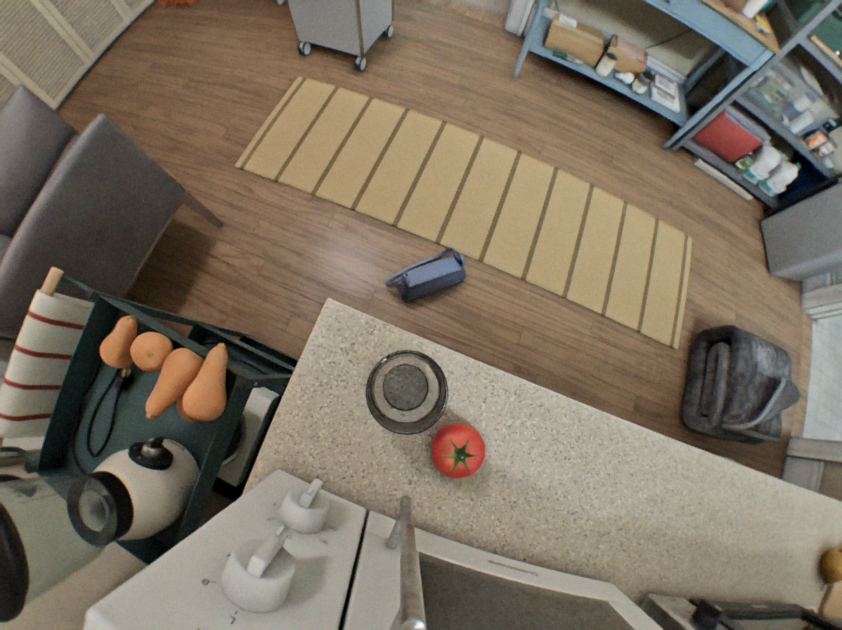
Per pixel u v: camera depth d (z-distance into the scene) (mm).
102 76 1523
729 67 1140
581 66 1408
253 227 1342
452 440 305
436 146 1466
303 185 1386
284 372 840
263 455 331
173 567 129
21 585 149
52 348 450
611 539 327
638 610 242
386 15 1461
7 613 134
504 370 1269
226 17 1643
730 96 1115
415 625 120
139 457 388
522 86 1594
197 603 116
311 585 167
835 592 283
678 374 1302
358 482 331
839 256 1056
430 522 325
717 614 219
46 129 796
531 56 1656
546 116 1556
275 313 1270
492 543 323
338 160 1425
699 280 1410
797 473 1129
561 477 341
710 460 351
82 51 1418
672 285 1387
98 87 1502
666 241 1433
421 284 1201
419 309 1304
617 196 1476
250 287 1287
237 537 180
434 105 1527
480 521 328
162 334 471
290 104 1484
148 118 1452
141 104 1473
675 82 1456
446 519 327
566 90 1611
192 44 1583
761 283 1438
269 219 1353
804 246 1217
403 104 1519
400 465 337
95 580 350
